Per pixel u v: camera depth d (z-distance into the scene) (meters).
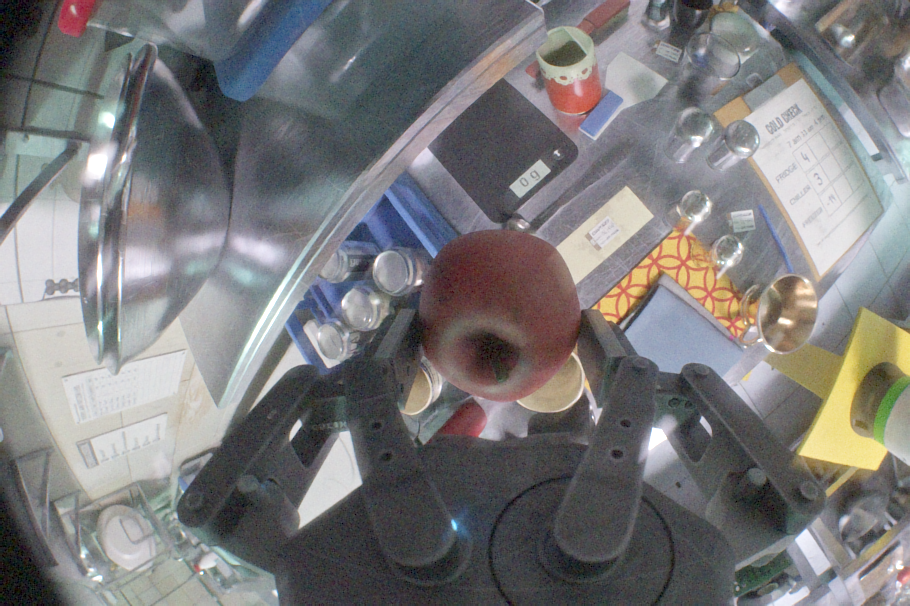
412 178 0.521
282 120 0.172
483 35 0.141
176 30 0.124
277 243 0.175
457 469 0.058
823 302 1.084
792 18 0.343
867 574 0.311
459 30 0.143
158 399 0.426
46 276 0.102
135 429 0.378
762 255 0.414
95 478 0.261
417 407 0.407
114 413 0.298
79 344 0.180
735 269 0.425
